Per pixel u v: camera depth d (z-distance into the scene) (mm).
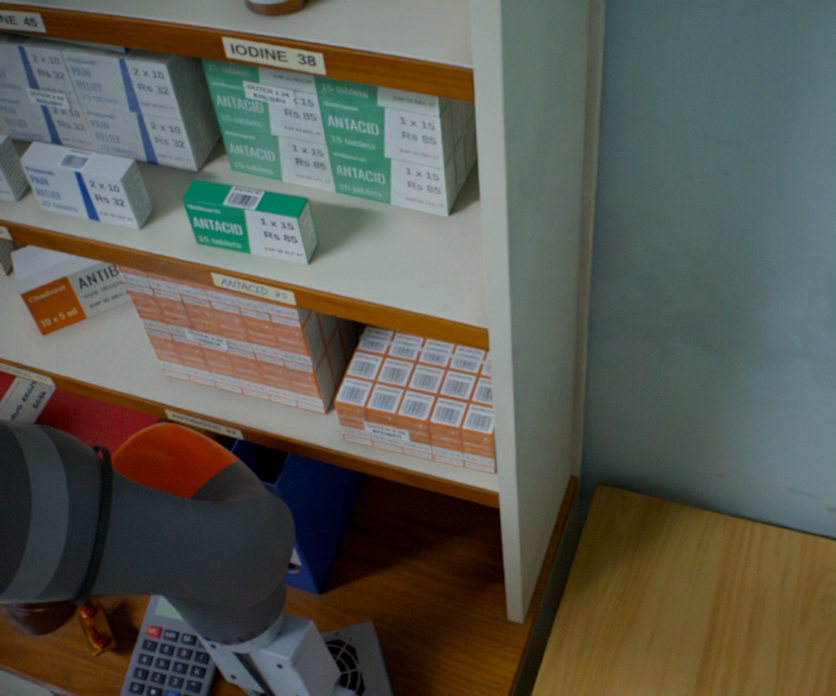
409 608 1256
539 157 758
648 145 942
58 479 759
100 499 785
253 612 967
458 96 635
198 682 1180
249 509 884
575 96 829
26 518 727
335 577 1275
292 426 1051
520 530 1068
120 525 794
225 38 641
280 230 822
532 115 707
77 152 838
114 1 659
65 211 874
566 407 1180
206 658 1195
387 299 831
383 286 838
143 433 919
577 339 1136
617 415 1287
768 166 923
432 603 1260
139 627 1231
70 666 1200
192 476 895
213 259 851
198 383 1075
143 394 1068
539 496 1139
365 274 845
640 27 843
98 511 782
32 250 1079
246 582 887
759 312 1077
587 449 1364
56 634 1221
